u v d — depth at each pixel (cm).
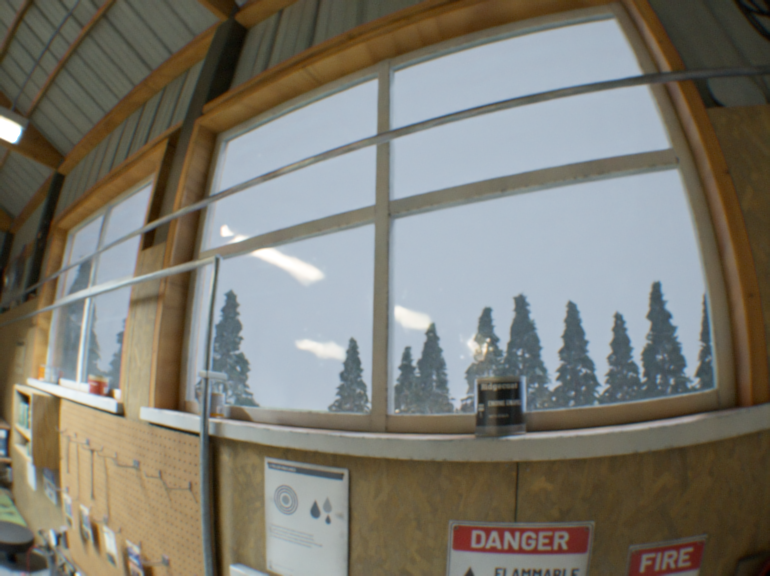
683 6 75.1
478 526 62.3
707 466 46.2
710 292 60.0
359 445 74.3
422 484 69.6
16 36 187.7
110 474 117.0
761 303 47.4
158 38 205.0
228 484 91.3
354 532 72.9
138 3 181.0
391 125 107.7
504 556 58.4
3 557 113.3
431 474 69.3
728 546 38.9
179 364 124.6
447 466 68.4
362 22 136.2
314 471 80.3
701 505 44.6
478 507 63.6
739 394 51.1
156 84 207.1
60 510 143.8
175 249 129.1
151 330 122.7
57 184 282.3
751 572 33.0
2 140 231.7
